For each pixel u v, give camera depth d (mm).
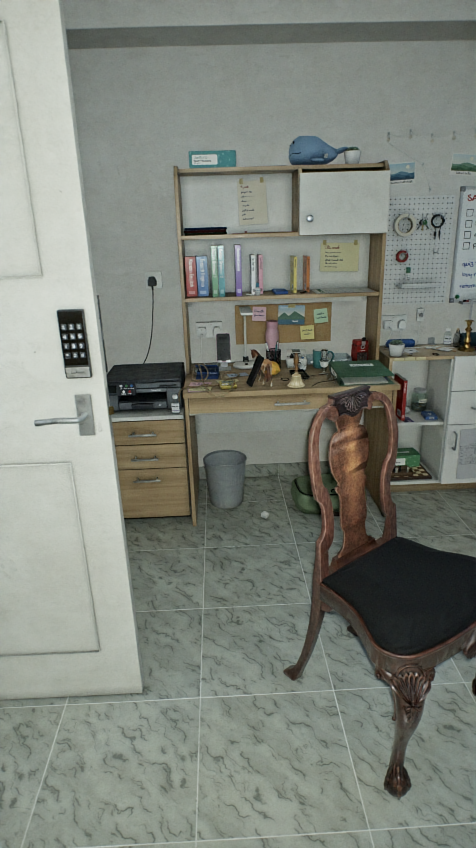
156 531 2736
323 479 2983
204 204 2733
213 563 2457
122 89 2553
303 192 2506
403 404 2891
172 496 2769
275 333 2883
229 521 2807
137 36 2356
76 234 1257
